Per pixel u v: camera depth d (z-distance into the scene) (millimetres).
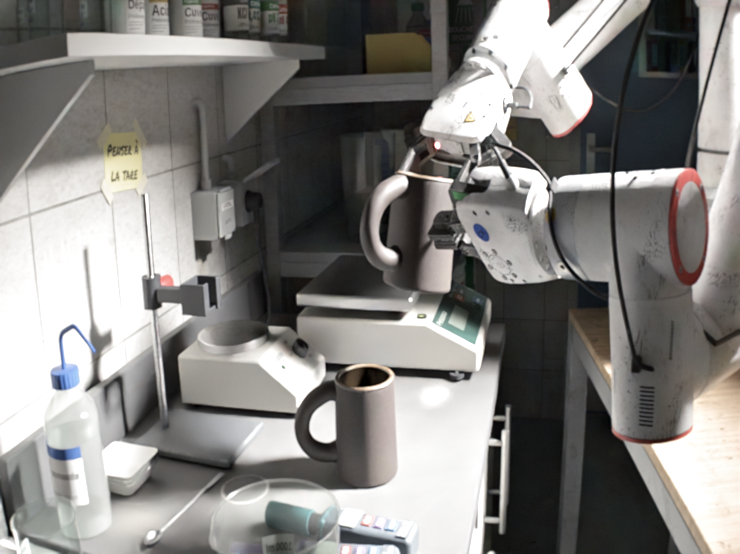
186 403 1148
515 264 704
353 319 1223
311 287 1276
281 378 1077
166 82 1211
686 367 556
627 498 2588
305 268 1622
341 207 2149
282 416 1093
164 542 784
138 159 1128
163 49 822
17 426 843
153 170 1179
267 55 1146
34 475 825
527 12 931
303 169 1941
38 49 651
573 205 605
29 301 870
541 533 2445
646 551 2264
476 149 844
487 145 872
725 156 1025
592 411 3277
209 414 1071
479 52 913
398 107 3189
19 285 850
